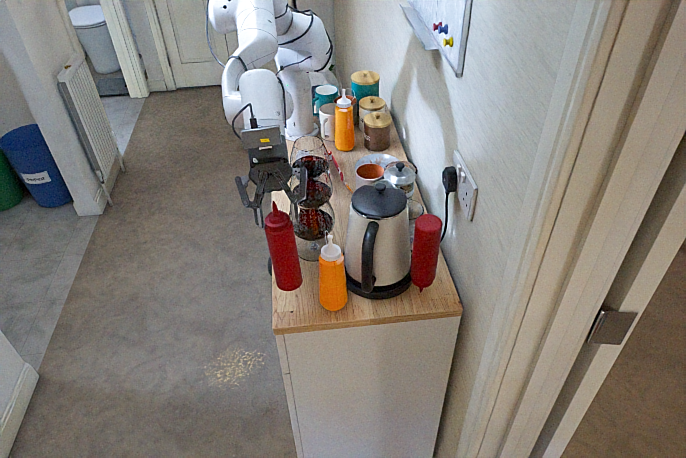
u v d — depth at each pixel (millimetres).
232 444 1828
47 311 2317
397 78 1704
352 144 1594
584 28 562
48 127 2469
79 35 3951
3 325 2262
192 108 3760
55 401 1973
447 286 1167
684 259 2474
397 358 1220
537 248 742
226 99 1025
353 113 1690
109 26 3558
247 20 1075
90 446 1834
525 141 778
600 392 1949
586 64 565
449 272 1278
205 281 2436
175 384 2018
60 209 2883
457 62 1029
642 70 565
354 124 1733
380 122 1551
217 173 3117
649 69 560
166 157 3266
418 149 1493
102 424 1897
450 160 1181
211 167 3168
